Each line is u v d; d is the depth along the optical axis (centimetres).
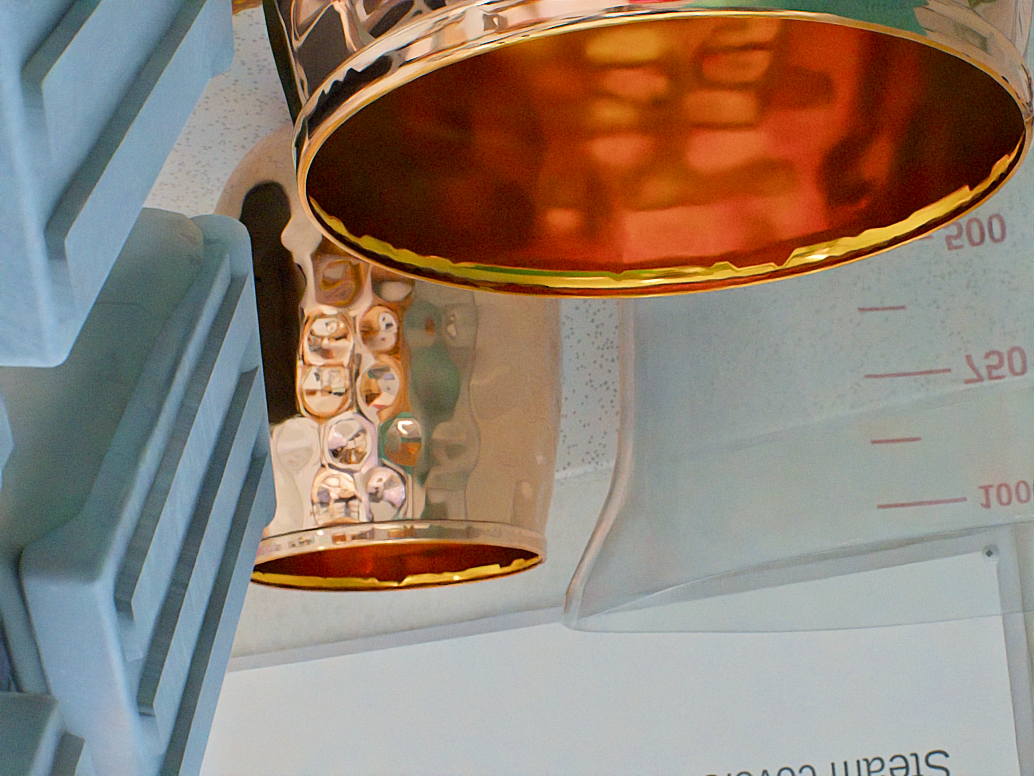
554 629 47.7
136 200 6.0
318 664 52.2
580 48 21.2
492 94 20.4
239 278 8.0
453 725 49.0
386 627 51.8
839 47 20.5
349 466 35.1
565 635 47.4
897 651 42.1
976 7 14.4
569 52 21.1
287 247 35.9
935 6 13.8
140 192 6.0
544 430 38.1
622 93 21.0
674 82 21.1
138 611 6.3
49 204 5.2
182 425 7.0
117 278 7.3
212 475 7.7
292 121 15.7
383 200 18.3
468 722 48.8
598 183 20.4
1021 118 16.2
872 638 42.5
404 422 35.3
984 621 41.0
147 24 6.2
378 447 35.1
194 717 7.2
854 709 42.4
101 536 6.1
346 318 35.3
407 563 42.3
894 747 41.7
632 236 20.1
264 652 54.5
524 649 48.1
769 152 20.4
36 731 5.3
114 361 6.9
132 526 6.4
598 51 21.2
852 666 42.7
